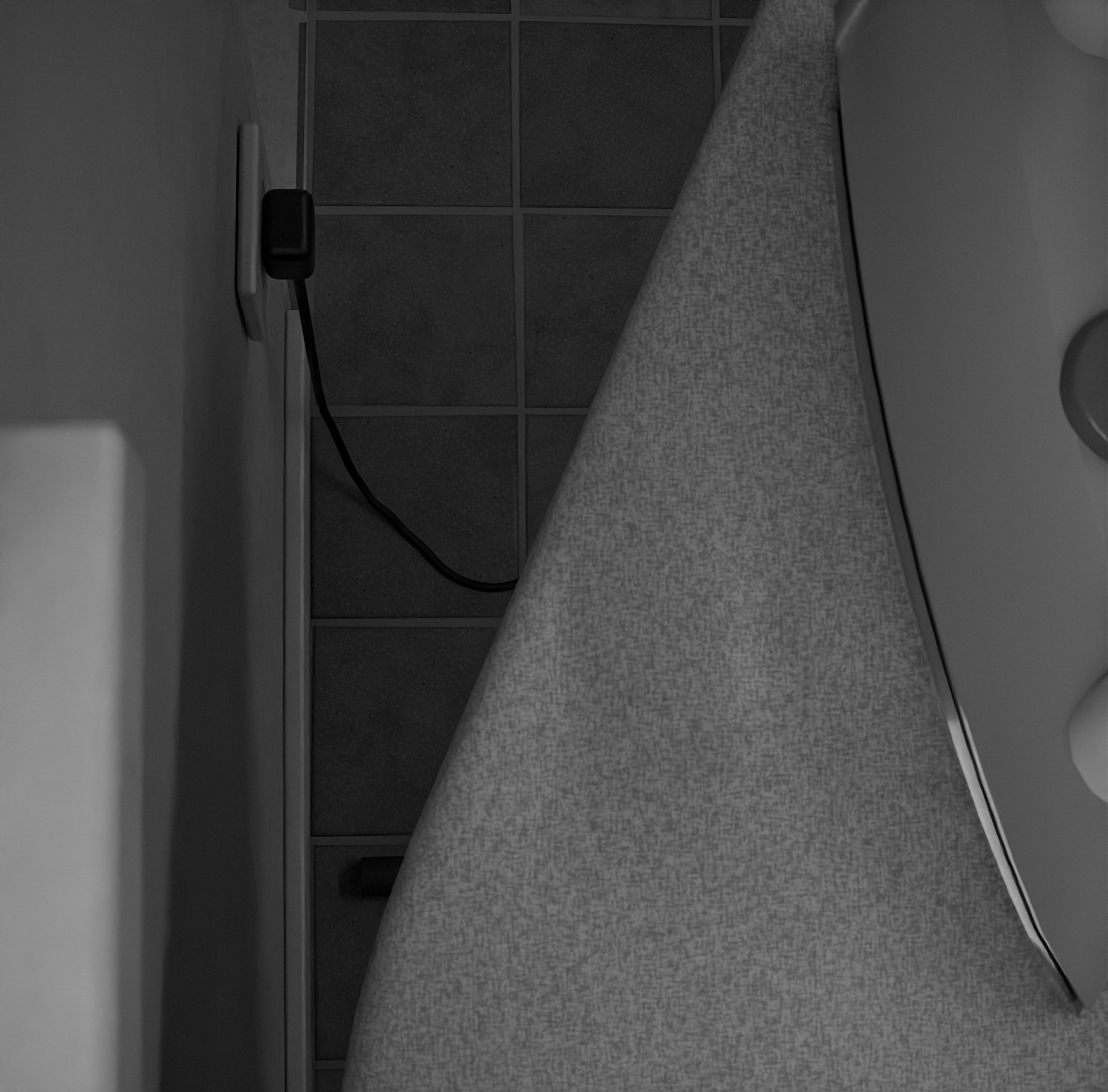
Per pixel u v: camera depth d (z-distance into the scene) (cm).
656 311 53.9
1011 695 48.6
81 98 42.6
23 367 35.9
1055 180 47.2
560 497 53.3
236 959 86.3
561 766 51.6
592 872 51.3
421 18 147.4
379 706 139.1
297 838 127.3
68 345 41.1
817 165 54.8
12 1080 26.2
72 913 26.6
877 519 53.4
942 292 48.8
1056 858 48.8
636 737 51.9
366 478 141.5
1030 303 46.9
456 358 143.4
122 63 49.3
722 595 52.7
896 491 52.8
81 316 42.9
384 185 144.9
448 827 51.2
